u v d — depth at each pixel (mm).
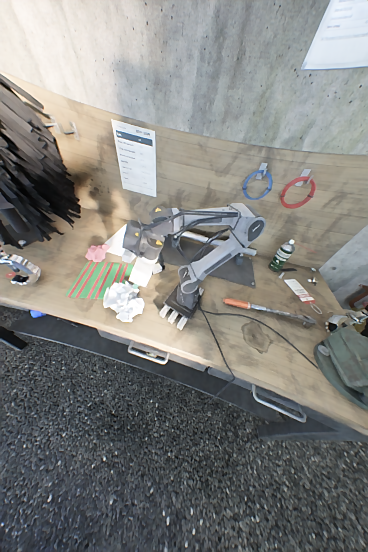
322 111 641
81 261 786
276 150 693
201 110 703
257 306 693
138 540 878
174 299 664
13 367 1237
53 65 765
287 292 821
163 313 624
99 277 729
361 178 700
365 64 580
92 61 718
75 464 982
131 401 1155
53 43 729
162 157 810
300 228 860
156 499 938
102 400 1145
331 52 575
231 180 796
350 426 527
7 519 901
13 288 651
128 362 1114
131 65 689
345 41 565
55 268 738
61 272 726
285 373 558
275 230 896
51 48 739
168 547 878
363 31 555
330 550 963
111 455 1005
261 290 806
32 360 1268
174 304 652
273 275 898
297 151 684
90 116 793
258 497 994
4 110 575
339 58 579
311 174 717
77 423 1072
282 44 583
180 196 908
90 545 866
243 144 705
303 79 610
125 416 1106
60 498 925
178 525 908
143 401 1162
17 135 611
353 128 654
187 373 1113
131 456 1008
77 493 933
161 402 1169
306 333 675
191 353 556
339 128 658
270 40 583
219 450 1066
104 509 912
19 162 586
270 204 821
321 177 717
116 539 875
